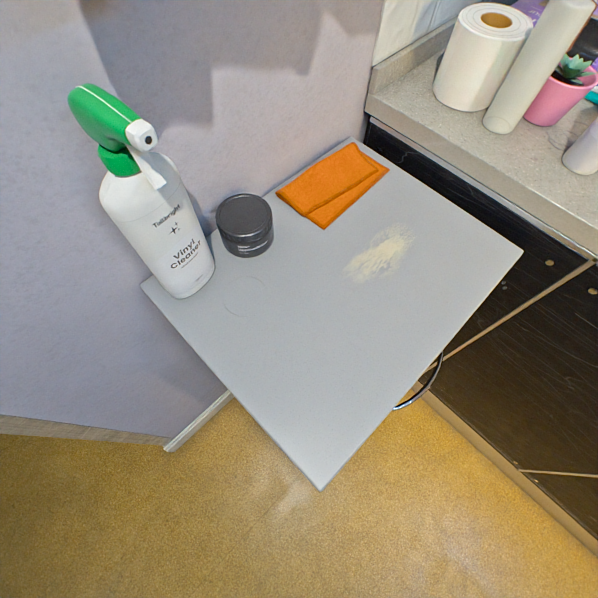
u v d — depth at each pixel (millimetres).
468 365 826
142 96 289
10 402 419
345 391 386
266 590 943
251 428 1139
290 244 477
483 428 982
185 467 1081
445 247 480
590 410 620
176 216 323
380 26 446
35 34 214
